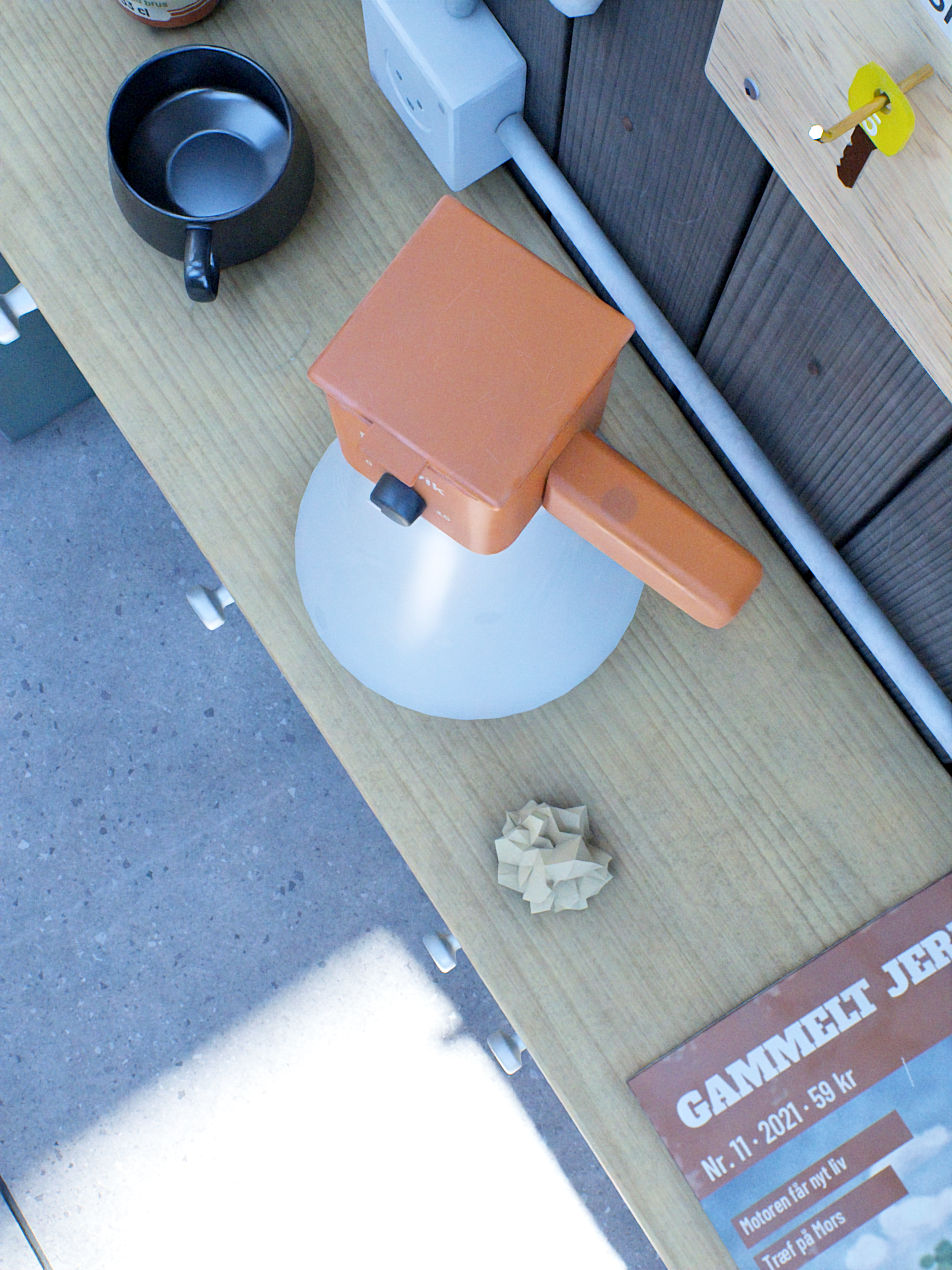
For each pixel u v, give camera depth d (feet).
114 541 5.563
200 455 2.627
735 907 2.489
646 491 1.805
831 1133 2.413
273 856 5.352
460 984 5.274
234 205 2.682
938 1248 2.384
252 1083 5.209
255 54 2.767
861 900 2.493
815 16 1.482
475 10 2.382
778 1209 2.391
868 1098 2.423
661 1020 2.454
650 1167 2.413
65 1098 5.197
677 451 2.635
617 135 2.223
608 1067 2.440
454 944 3.936
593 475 1.798
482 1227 5.129
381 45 2.488
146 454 2.626
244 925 5.306
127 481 5.606
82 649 5.486
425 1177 5.156
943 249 1.513
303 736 5.433
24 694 5.454
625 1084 2.435
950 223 1.476
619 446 2.636
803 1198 2.394
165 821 5.372
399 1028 5.245
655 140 2.113
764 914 2.487
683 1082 2.424
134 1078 5.210
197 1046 5.230
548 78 2.339
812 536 2.344
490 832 2.508
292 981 5.272
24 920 5.306
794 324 2.066
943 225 1.489
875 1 1.384
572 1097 2.431
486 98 2.380
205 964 5.281
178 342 2.665
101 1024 5.242
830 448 2.204
